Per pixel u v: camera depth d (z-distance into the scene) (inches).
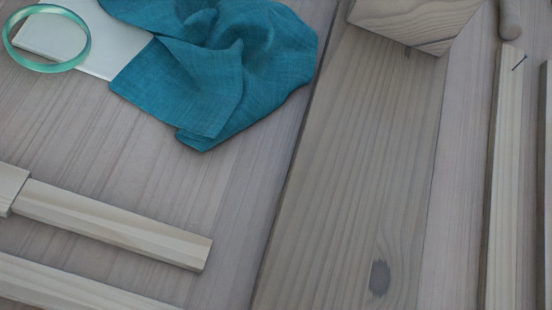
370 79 20.72
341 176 18.41
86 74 18.72
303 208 17.50
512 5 24.52
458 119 21.94
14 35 18.73
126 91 18.60
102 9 19.93
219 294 16.38
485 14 25.20
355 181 18.46
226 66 18.47
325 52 20.87
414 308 16.86
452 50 23.65
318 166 18.37
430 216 19.51
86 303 15.01
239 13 19.44
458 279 18.62
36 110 17.68
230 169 18.40
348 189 18.24
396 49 21.76
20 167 16.71
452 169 20.71
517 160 21.04
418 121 20.34
